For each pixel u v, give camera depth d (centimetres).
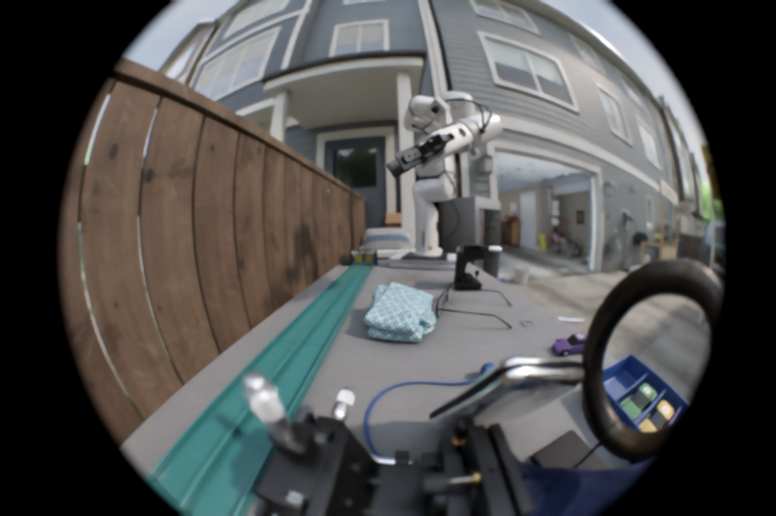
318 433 7.8
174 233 25.4
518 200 731.9
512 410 9.3
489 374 8.9
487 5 196.4
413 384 20.7
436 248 83.1
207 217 35.1
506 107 250.0
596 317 7.8
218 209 38.7
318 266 110.5
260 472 6.9
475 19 209.8
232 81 207.1
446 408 11.4
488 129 36.8
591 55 183.7
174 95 15.0
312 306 43.2
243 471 6.4
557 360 8.0
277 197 67.7
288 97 164.0
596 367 7.1
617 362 11.4
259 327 32.3
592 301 174.6
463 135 34.6
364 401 18.1
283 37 193.6
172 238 24.9
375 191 280.2
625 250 273.8
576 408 11.0
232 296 43.9
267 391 5.4
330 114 233.2
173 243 25.2
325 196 121.1
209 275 36.0
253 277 54.2
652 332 69.1
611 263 281.0
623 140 230.4
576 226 507.1
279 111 159.4
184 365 23.2
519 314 35.6
